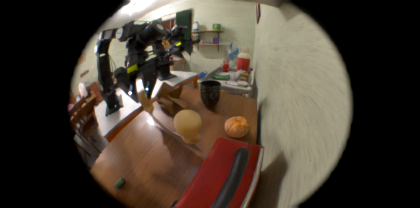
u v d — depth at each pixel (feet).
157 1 2.472
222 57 6.358
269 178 0.374
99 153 2.087
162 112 1.178
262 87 1.529
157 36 0.567
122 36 0.439
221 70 3.665
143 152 0.686
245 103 1.379
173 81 2.038
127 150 0.657
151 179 0.483
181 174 0.574
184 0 3.317
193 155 0.731
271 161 0.479
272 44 0.946
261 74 1.797
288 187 0.178
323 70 0.171
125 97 1.496
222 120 1.091
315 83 0.241
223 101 1.408
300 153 0.248
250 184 0.226
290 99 0.496
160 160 0.653
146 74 0.632
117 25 3.428
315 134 0.201
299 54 0.349
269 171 0.428
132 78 0.645
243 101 1.421
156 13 4.446
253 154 0.350
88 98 2.076
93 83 4.477
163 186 0.455
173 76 2.242
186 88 1.748
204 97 1.159
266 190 0.307
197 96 1.512
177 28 1.155
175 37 1.355
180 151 0.754
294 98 0.443
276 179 0.304
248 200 0.166
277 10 0.393
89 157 1.452
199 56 6.812
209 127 1.003
